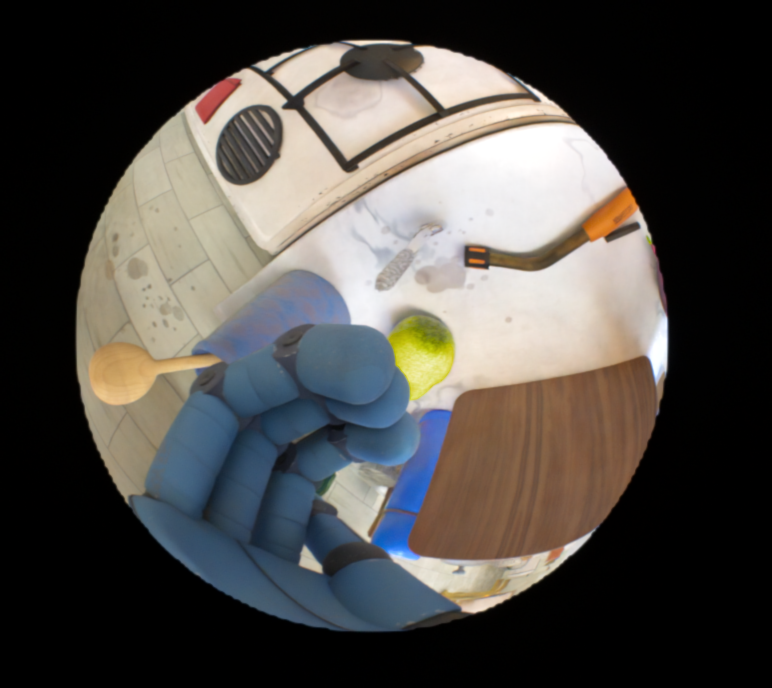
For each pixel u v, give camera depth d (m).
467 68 0.119
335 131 0.227
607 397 0.181
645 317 0.150
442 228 0.192
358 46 0.102
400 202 0.216
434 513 0.196
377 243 0.248
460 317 0.259
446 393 0.325
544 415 0.220
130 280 0.215
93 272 0.148
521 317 0.231
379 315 0.296
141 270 0.230
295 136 0.242
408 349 0.235
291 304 0.249
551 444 0.190
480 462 0.220
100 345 0.165
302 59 0.149
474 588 0.704
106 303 0.178
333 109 0.208
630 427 0.130
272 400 0.055
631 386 0.161
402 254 0.149
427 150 0.219
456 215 0.204
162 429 0.220
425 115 0.187
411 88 0.168
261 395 0.053
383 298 0.281
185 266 0.289
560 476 0.157
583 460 0.152
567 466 0.160
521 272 0.208
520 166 0.154
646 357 0.161
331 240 0.263
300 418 0.064
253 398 0.053
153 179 0.230
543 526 0.127
